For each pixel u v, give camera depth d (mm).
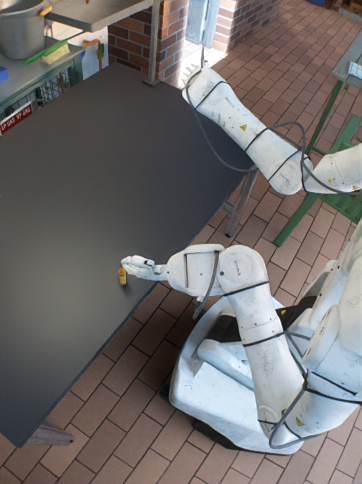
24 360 842
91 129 1289
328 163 743
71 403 1429
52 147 1225
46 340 876
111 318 927
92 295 955
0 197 1093
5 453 1277
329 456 1387
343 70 1697
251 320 633
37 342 871
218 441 1329
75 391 1458
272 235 1985
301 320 729
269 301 642
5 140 1229
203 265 671
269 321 630
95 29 1510
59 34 1884
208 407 1131
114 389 1483
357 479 1332
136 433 1393
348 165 706
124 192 1146
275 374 606
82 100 1378
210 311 1372
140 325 1648
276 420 581
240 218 1838
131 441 1374
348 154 710
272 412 590
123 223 1084
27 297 931
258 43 3203
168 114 1372
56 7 1666
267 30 3411
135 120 1335
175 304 1719
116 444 1360
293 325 787
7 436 739
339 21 3924
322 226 2057
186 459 1354
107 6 1697
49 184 1137
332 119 2649
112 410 1434
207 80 825
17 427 754
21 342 865
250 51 3086
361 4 3962
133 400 1466
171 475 1313
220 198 1171
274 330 627
